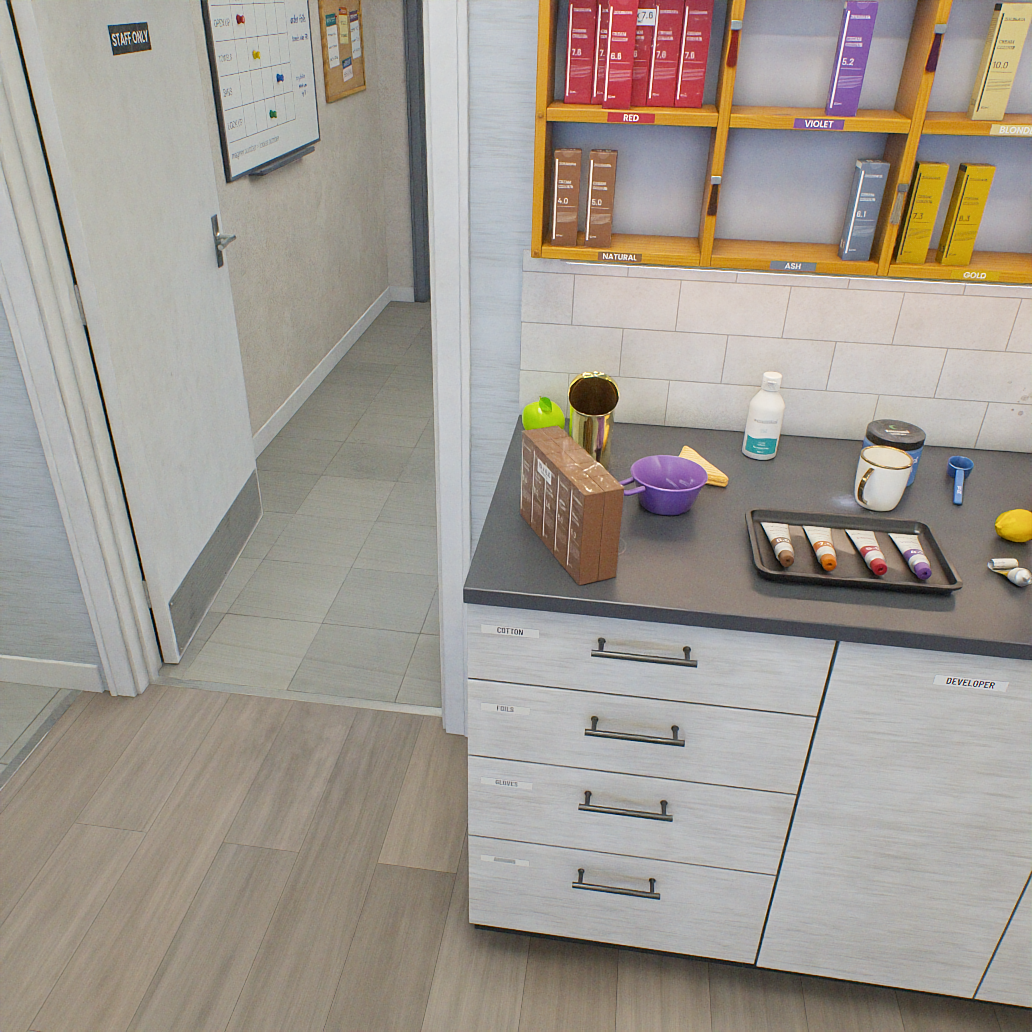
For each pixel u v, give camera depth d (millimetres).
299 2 3698
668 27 1418
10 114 1759
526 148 1608
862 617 1284
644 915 1670
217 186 3155
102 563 2229
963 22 1417
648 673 1382
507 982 1767
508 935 1854
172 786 2179
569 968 1795
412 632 2709
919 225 1468
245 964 1791
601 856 1606
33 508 2184
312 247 4133
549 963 1803
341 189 4465
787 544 1390
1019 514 1444
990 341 1654
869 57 1458
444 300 1757
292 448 3758
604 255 1548
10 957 1798
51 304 1929
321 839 2052
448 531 2028
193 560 2634
